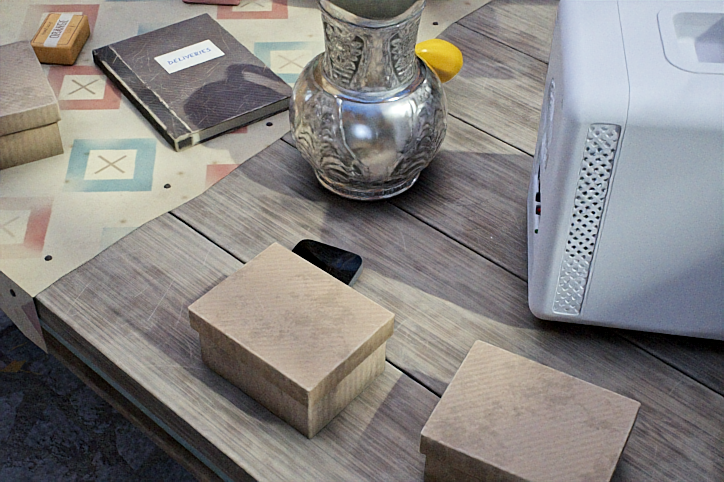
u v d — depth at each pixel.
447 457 0.785
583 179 0.828
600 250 0.872
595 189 0.832
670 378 0.918
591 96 0.786
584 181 0.828
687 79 0.790
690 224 0.840
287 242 1.046
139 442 1.815
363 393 0.903
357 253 1.035
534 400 0.808
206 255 1.031
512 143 1.173
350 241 1.048
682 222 0.840
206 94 1.205
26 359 1.954
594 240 0.867
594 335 0.956
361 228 1.063
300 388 0.820
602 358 0.935
